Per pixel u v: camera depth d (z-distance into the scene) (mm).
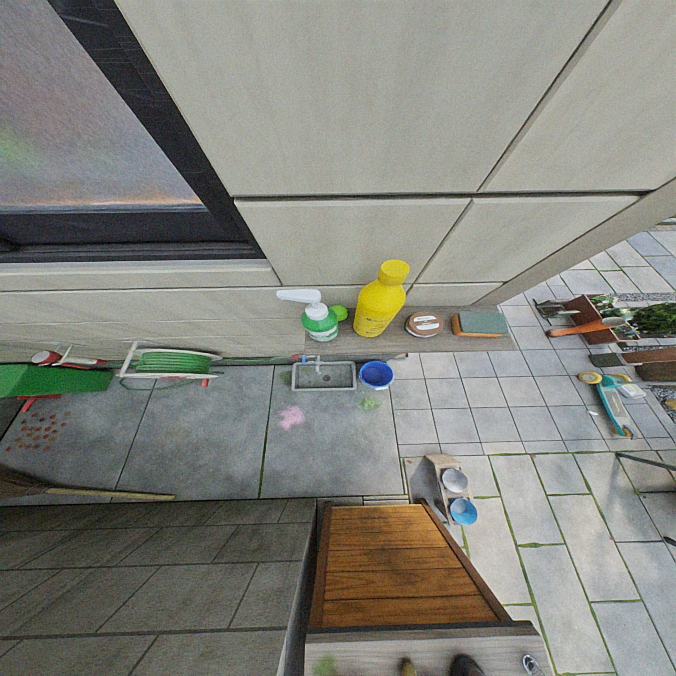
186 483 1103
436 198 170
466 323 345
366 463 1145
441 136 125
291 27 86
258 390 1327
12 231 235
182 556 720
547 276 293
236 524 881
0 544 797
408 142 127
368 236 208
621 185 159
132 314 408
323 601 577
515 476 1118
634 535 1008
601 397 1263
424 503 1024
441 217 186
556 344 1475
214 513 962
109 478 1113
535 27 87
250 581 622
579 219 192
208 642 475
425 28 87
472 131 123
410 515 941
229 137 123
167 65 95
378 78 100
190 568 671
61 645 476
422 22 85
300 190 157
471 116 116
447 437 1203
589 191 166
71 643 479
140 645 473
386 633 484
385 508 999
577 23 86
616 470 1130
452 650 464
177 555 725
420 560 702
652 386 1343
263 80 100
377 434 1211
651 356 1149
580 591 922
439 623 502
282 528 850
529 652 462
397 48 92
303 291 215
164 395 1313
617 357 1280
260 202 168
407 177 149
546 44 91
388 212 179
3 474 1101
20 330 497
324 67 97
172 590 600
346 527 872
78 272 261
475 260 254
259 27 85
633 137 128
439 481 988
